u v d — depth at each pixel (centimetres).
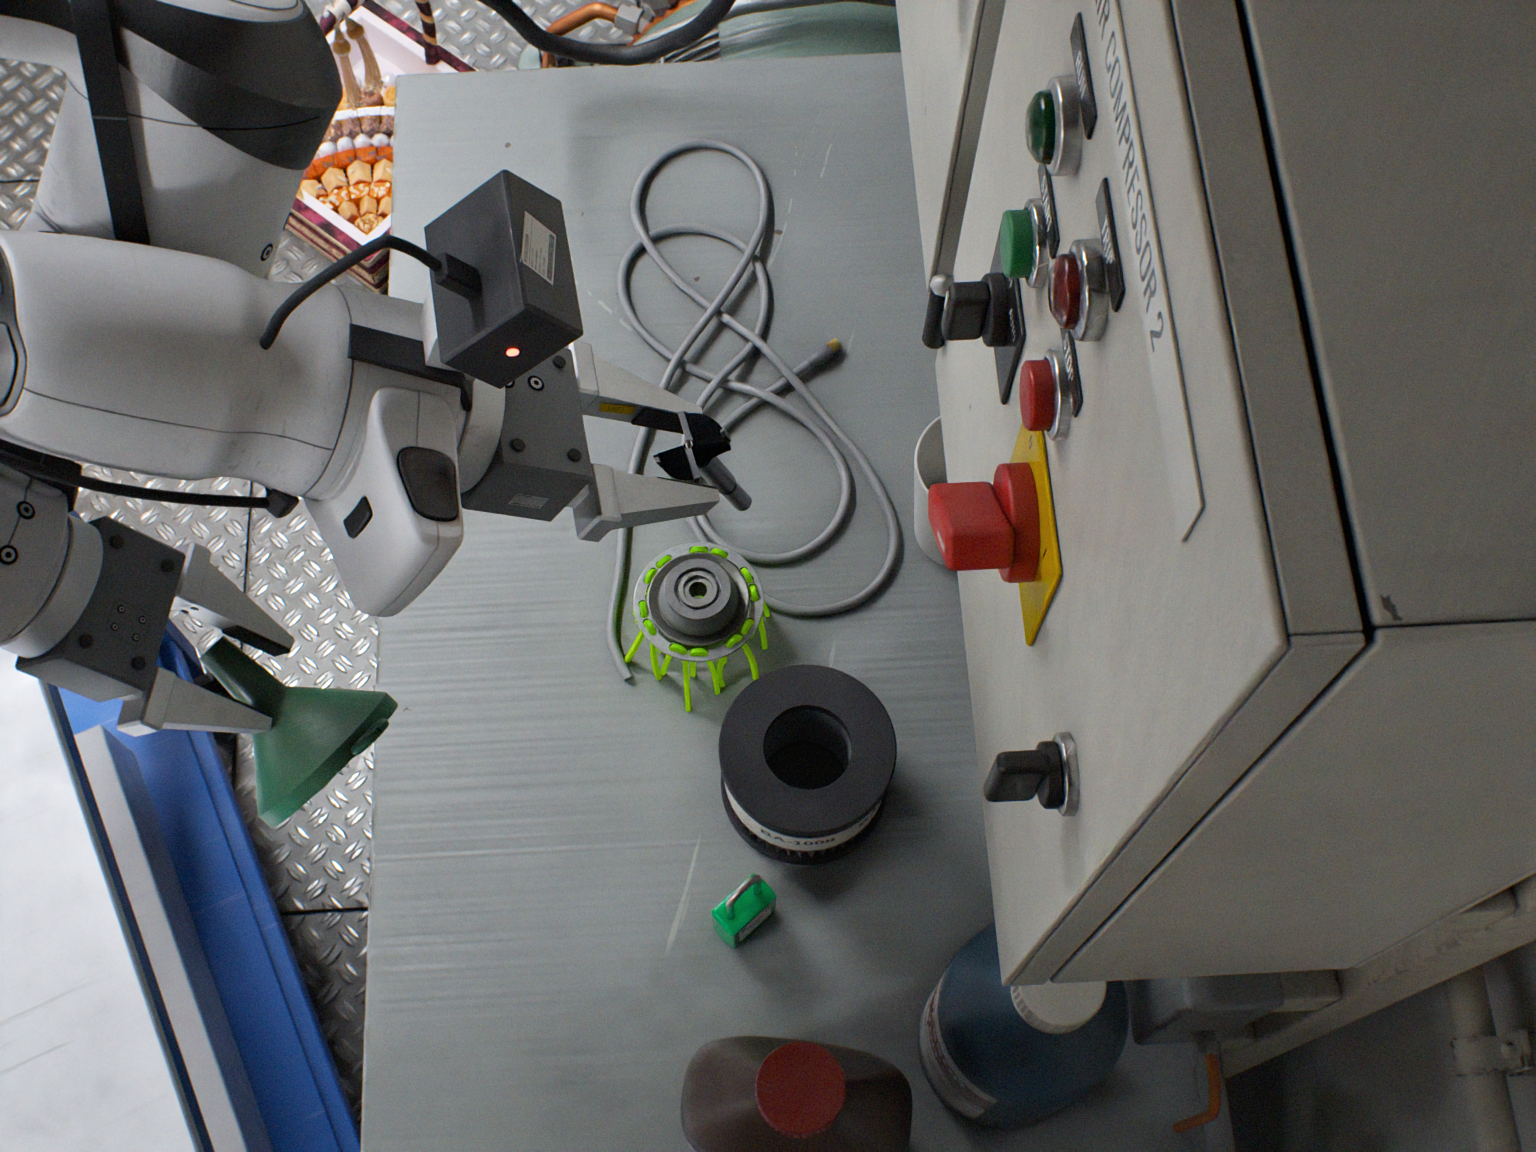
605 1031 100.5
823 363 117.1
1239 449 36.5
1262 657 35.6
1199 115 39.7
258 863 176.9
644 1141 98.1
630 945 102.4
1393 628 34.9
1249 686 36.9
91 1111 110.3
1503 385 37.0
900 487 113.9
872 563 111.8
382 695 85.6
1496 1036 89.1
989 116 65.5
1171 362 40.9
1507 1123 87.8
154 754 178.3
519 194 66.0
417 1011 101.0
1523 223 38.6
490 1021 100.7
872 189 123.0
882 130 125.0
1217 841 50.2
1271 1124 138.0
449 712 108.1
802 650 109.5
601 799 105.8
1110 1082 99.2
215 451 66.0
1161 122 41.3
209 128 66.6
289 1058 166.4
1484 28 40.7
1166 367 41.4
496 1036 100.4
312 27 69.2
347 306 68.7
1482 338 37.4
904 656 109.3
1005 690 68.5
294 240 228.3
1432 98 39.9
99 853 117.1
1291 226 38.7
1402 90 40.0
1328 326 37.6
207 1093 155.5
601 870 104.1
